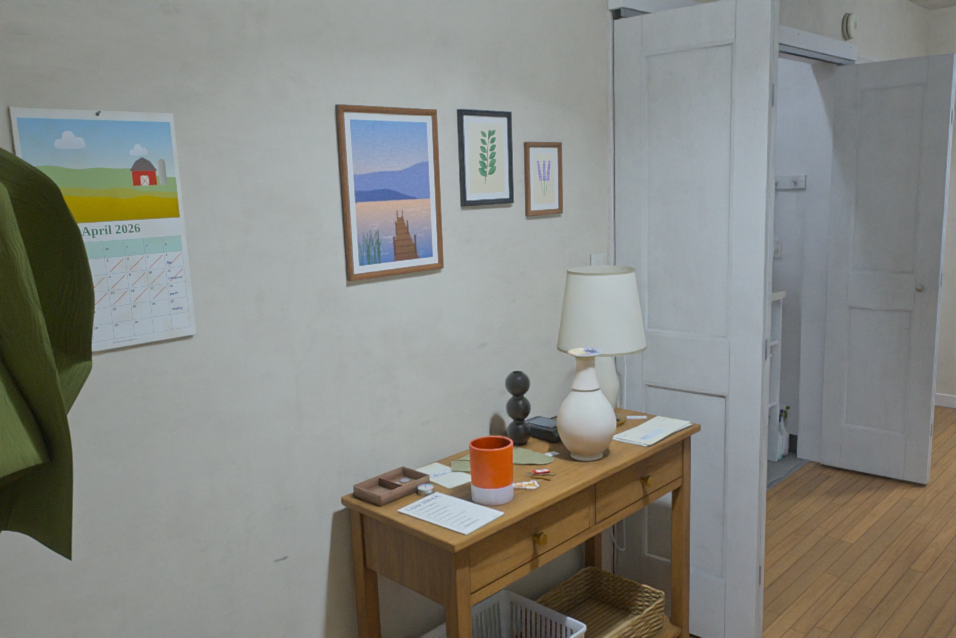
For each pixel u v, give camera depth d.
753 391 2.325
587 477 1.900
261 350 1.684
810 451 4.146
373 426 1.927
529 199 2.242
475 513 1.708
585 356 1.963
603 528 2.005
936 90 3.463
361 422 1.899
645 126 2.421
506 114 2.140
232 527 1.675
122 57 1.423
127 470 1.501
